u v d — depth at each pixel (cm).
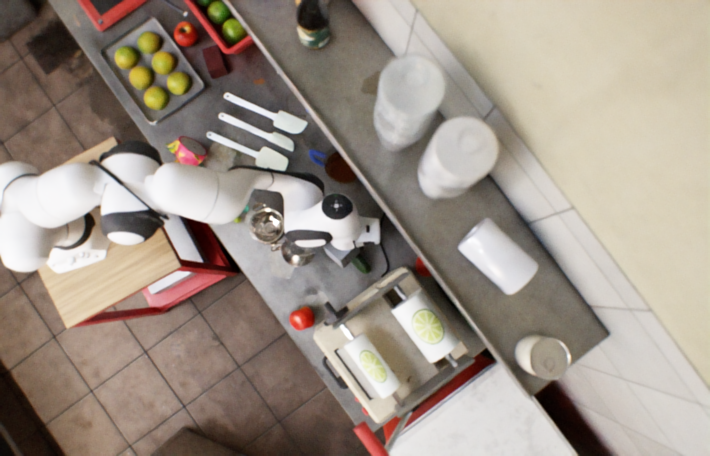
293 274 150.5
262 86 154.9
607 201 71.1
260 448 229.2
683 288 67.9
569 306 99.9
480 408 149.7
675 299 71.4
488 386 150.2
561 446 148.9
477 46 74.7
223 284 234.9
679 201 57.5
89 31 156.2
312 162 153.2
